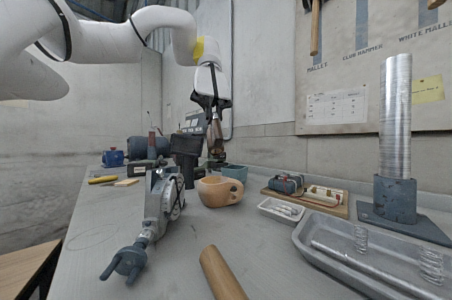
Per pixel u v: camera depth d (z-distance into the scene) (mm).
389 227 281
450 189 364
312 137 593
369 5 454
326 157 558
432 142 382
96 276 185
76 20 260
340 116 510
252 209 369
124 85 1590
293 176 512
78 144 1326
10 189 1063
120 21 4568
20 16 202
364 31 463
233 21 920
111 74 1503
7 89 235
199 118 1222
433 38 369
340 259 198
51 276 412
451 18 350
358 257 212
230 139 951
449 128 354
